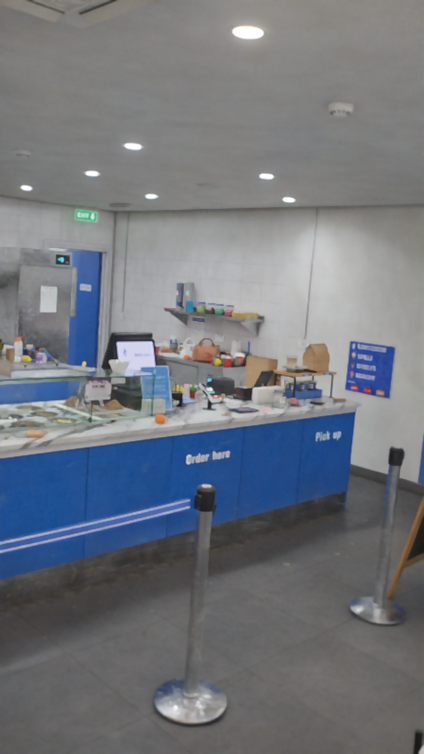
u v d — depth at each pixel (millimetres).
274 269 7602
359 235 6801
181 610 3884
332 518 5610
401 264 6486
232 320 7659
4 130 4249
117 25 2273
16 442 3622
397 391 6578
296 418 5198
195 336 8563
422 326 6361
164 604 3939
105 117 3676
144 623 3709
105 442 4032
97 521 2547
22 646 3395
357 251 6826
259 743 2812
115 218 9625
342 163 4522
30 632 3530
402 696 3213
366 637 3735
